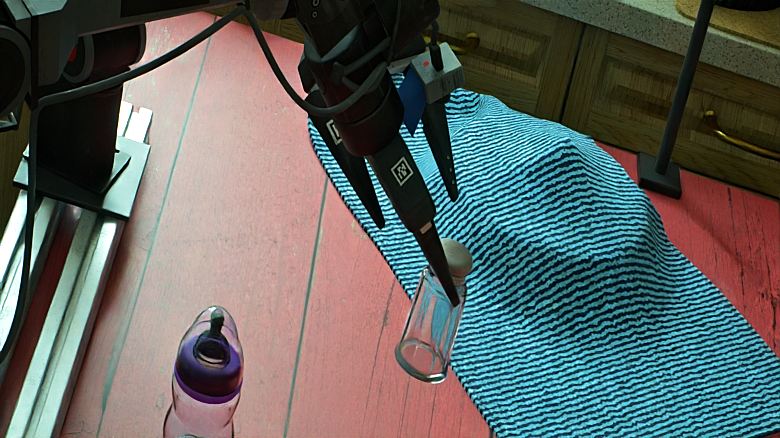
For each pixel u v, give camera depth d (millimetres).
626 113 2528
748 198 2415
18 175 1867
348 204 2101
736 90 2508
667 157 2350
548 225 2100
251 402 1804
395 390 1889
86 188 1884
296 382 1848
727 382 2082
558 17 2458
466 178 2124
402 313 1989
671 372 2061
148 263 1912
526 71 2504
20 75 1204
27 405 1637
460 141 2182
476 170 2138
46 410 1640
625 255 2121
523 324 2036
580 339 2049
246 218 2026
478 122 2225
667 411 2005
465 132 2199
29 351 1756
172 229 1968
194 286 1909
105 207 1874
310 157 2155
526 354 1999
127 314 1842
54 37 1207
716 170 2565
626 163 2380
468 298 2040
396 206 1442
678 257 2243
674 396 2029
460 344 1974
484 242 2074
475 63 2494
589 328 2062
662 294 2159
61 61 1223
